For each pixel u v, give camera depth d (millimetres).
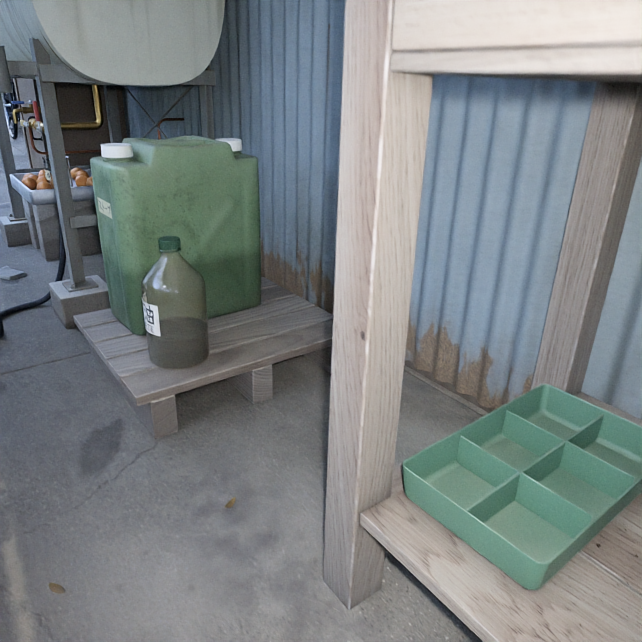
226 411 1139
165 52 1379
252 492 917
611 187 756
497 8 361
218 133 1848
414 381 1274
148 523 848
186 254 1210
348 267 552
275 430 1082
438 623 704
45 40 1250
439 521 631
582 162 781
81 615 701
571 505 608
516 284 1028
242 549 806
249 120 1681
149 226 1135
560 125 881
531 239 984
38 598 722
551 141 912
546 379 910
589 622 523
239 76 1642
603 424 783
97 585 743
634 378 878
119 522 848
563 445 714
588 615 530
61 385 1217
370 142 485
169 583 749
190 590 739
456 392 1224
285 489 927
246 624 695
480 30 375
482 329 1121
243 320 1315
